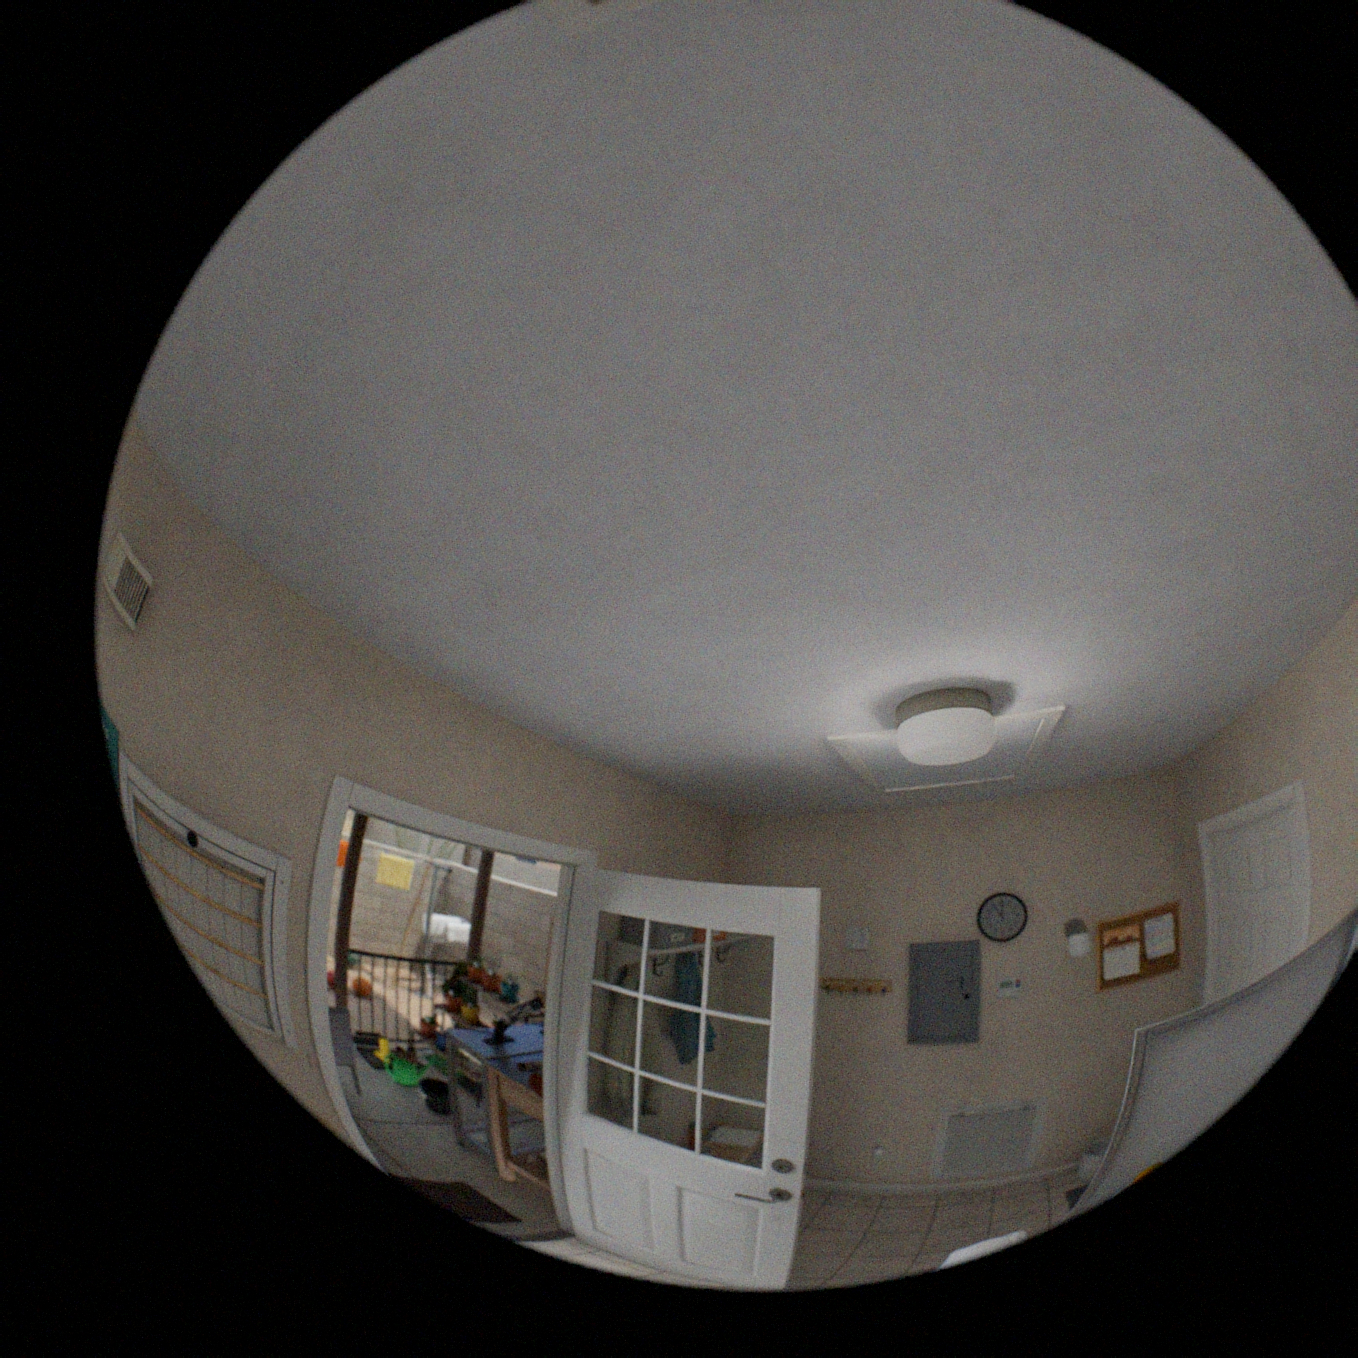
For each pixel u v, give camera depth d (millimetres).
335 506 517
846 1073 1636
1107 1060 1146
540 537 593
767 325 347
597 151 207
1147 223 196
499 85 128
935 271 290
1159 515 479
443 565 650
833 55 140
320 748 745
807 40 129
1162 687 951
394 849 4077
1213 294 221
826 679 939
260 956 369
